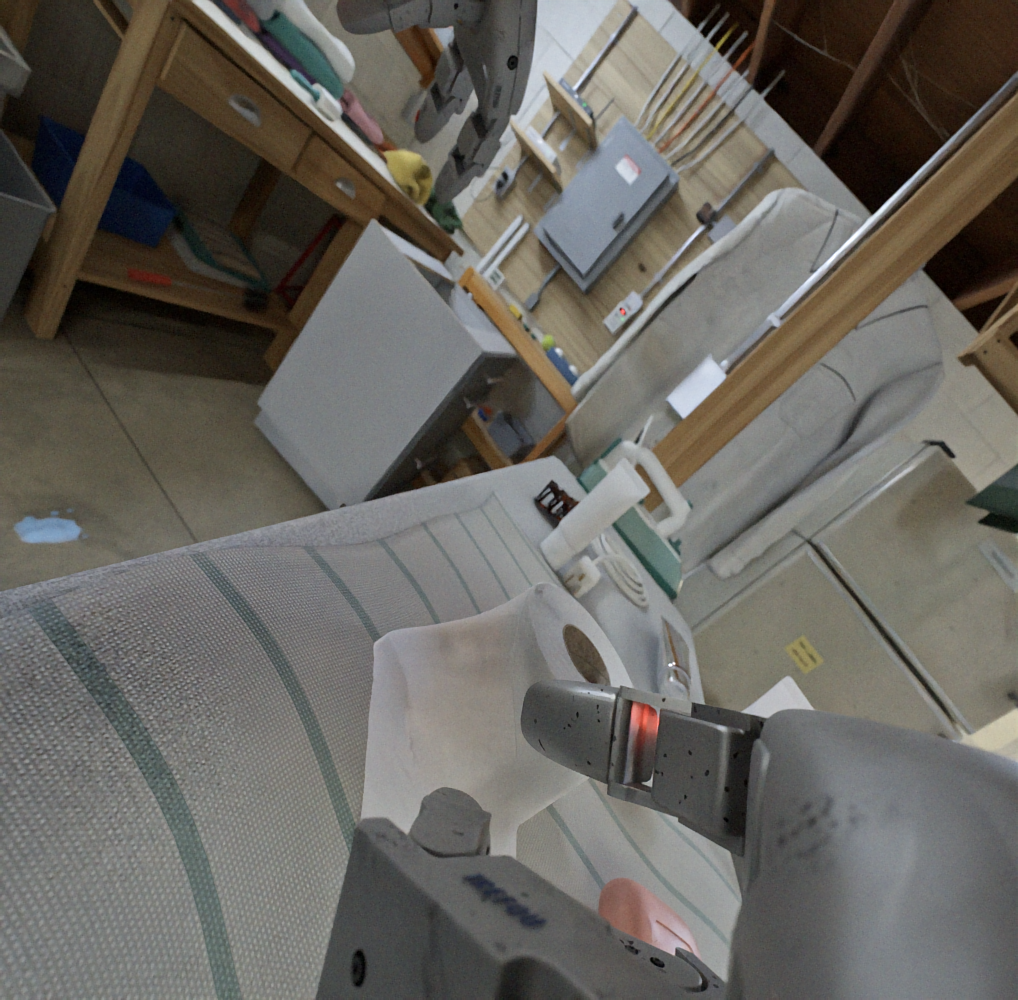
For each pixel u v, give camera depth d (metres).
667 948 0.193
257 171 1.904
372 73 1.996
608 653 0.229
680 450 0.897
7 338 1.149
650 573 0.842
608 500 0.432
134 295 1.624
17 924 0.089
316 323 1.493
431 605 0.266
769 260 0.953
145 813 0.116
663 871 0.275
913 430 1.850
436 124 0.411
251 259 1.884
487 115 0.346
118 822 0.111
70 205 1.102
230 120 1.161
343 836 0.150
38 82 1.297
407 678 0.213
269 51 1.357
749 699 1.514
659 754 0.112
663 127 1.996
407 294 1.406
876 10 1.480
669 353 1.057
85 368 1.278
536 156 2.045
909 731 0.063
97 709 0.122
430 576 0.283
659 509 1.096
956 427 1.800
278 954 0.119
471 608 0.297
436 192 0.423
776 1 1.505
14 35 1.117
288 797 0.145
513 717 0.181
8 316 1.188
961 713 1.314
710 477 1.044
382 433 1.540
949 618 1.296
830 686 1.426
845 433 0.982
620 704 0.125
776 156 1.871
